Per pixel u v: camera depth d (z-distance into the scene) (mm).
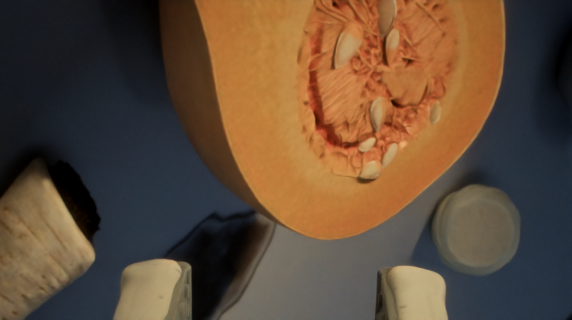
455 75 621
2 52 563
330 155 595
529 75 890
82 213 596
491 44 627
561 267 1111
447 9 602
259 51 549
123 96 629
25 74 579
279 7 546
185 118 573
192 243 732
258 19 543
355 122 596
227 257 762
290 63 561
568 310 1176
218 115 551
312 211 600
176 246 723
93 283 692
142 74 630
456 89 625
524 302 1098
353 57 582
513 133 920
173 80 568
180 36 544
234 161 563
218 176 586
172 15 541
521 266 1053
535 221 1025
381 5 578
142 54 622
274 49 553
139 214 687
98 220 612
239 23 538
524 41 861
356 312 907
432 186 883
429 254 934
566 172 1014
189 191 705
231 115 553
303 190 592
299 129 577
